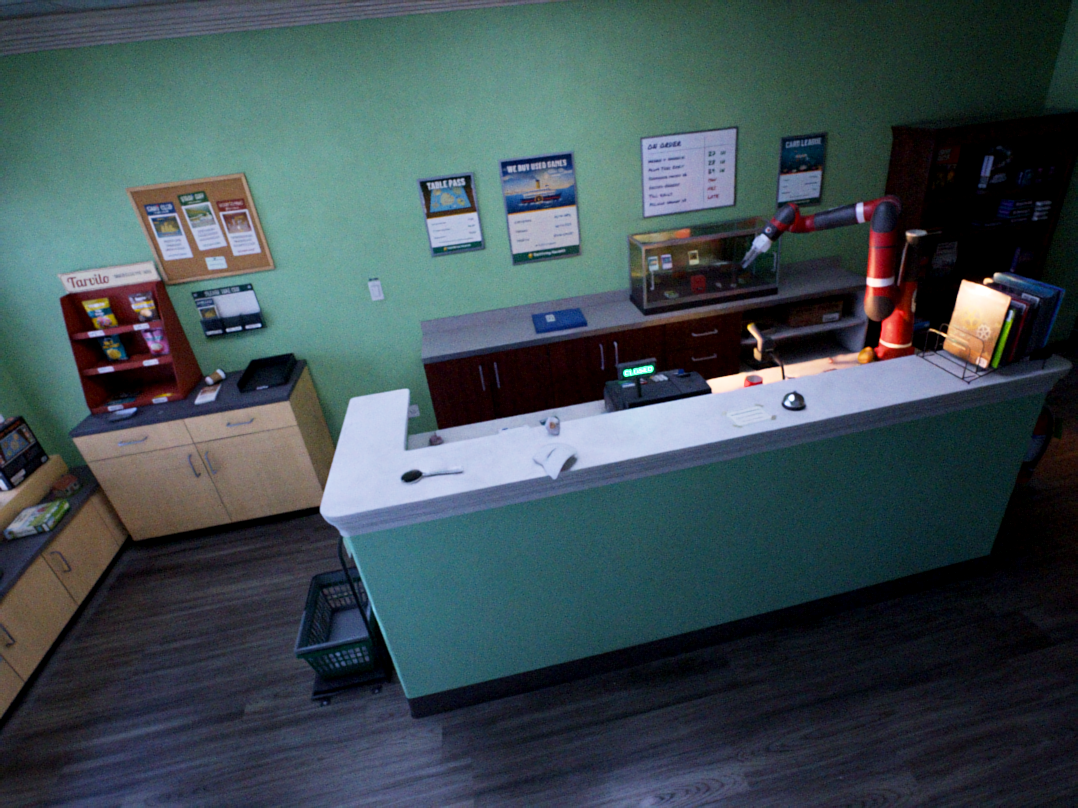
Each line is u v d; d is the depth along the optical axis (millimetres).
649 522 2074
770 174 3629
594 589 2173
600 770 2054
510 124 3199
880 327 4121
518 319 3688
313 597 2583
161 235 3081
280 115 2956
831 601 2505
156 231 3067
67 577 2861
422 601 2029
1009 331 1999
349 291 3434
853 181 3763
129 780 2171
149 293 3142
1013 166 3940
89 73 2718
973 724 2062
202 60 2785
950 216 4019
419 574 1970
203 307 3285
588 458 1890
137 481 3163
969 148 3812
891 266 2382
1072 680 2165
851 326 3981
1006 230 3762
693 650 2452
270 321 3418
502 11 2947
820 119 3533
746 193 3654
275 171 3067
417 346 3676
